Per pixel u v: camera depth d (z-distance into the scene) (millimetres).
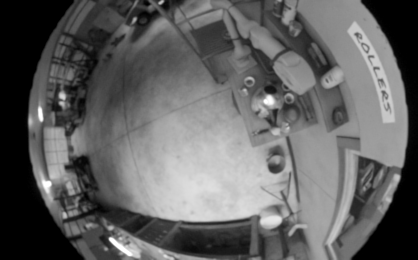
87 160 3006
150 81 2043
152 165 1981
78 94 3966
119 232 1202
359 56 59
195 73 1821
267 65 722
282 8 330
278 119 706
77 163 2418
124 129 2200
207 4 1845
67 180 2961
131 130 2134
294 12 282
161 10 377
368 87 65
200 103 1785
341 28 63
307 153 911
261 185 1549
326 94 359
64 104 3267
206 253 1347
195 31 1005
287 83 309
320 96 367
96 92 2789
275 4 326
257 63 741
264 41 306
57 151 2691
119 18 2419
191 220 1788
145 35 2224
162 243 1086
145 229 1455
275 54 293
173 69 1924
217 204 1687
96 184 2886
